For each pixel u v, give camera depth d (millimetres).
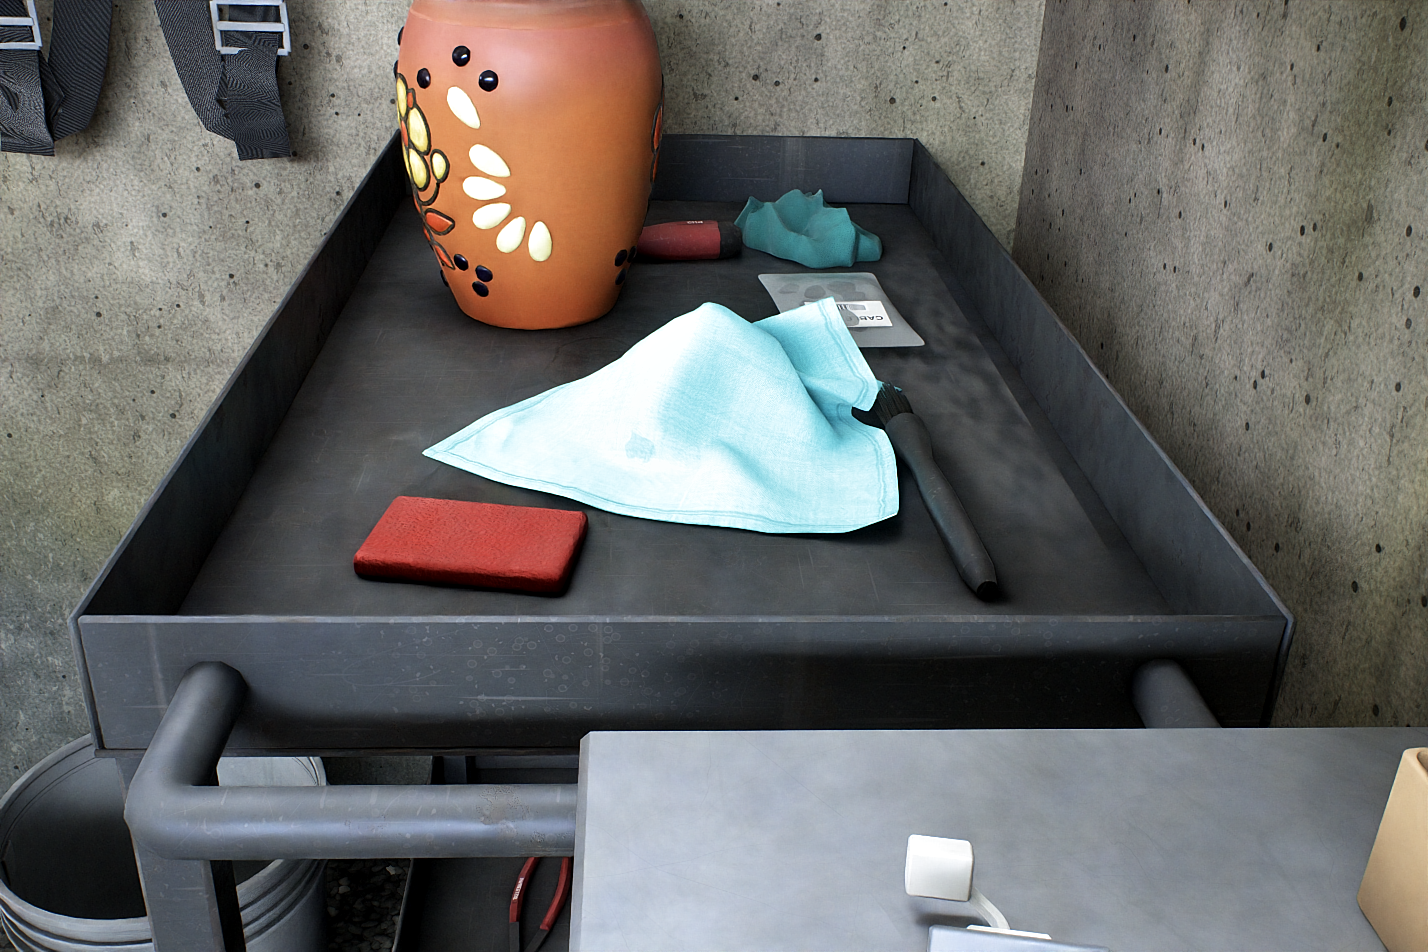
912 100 1251
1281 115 770
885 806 388
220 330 1320
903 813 386
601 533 685
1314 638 730
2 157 1236
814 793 392
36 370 1329
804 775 399
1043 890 360
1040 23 1226
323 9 1192
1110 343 1042
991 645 520
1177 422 914
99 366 1331
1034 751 412
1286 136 764
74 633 499
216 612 611
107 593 527
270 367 764
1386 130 663
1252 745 418
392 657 510
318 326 881
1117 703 535
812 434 767
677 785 394
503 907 1323
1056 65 1178
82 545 1418
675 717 528
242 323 1318
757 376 759
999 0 1215
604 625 508
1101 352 1062
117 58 1203
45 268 1284
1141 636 521
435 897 1332
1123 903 357
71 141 1233
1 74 1133
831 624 512
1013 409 837
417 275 1027
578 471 736
